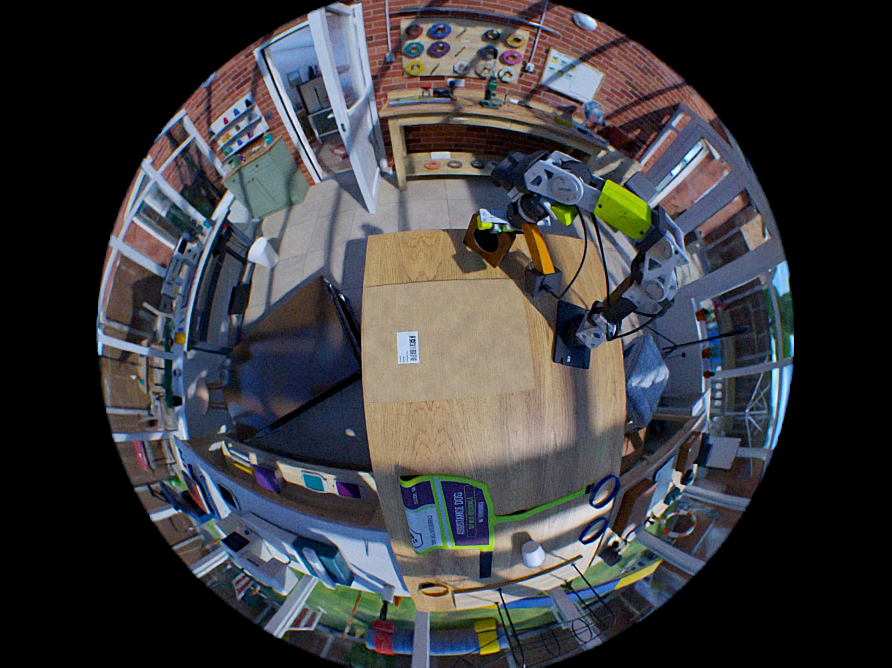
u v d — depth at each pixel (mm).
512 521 389
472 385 463
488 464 428
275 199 1403
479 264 529
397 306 493
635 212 139
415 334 481
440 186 1694
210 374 1016
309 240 1532
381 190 1668
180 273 1440
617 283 1578
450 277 518
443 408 454
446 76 705
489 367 472
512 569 334
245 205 1237
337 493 933
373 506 940
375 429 436
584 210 1762
